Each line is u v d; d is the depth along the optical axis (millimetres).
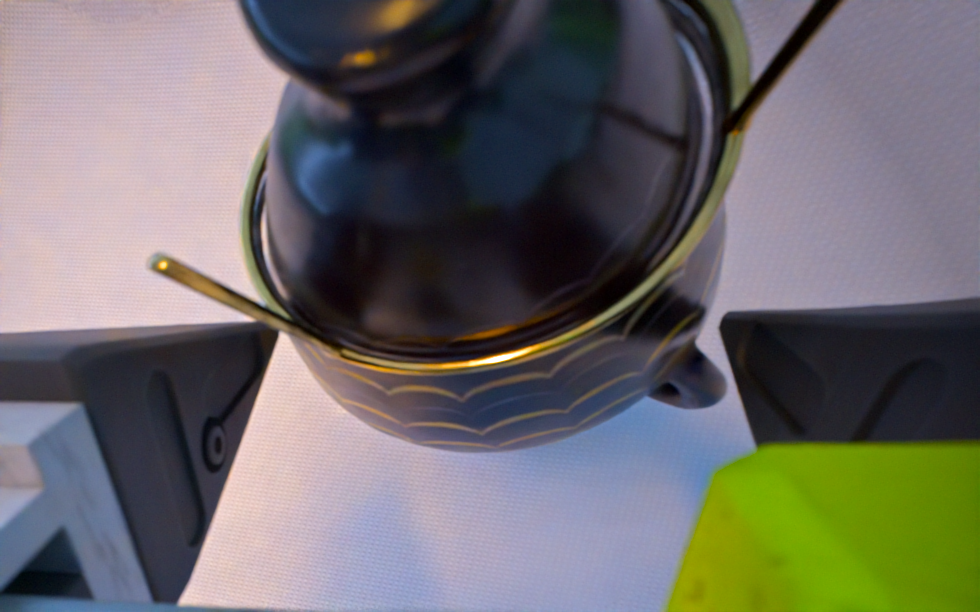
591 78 59
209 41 194
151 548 66
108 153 202
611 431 154
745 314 90
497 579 158
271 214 75
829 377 67
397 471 168
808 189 147
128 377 60
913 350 57
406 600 164
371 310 73
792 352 77
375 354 81
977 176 141
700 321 91
